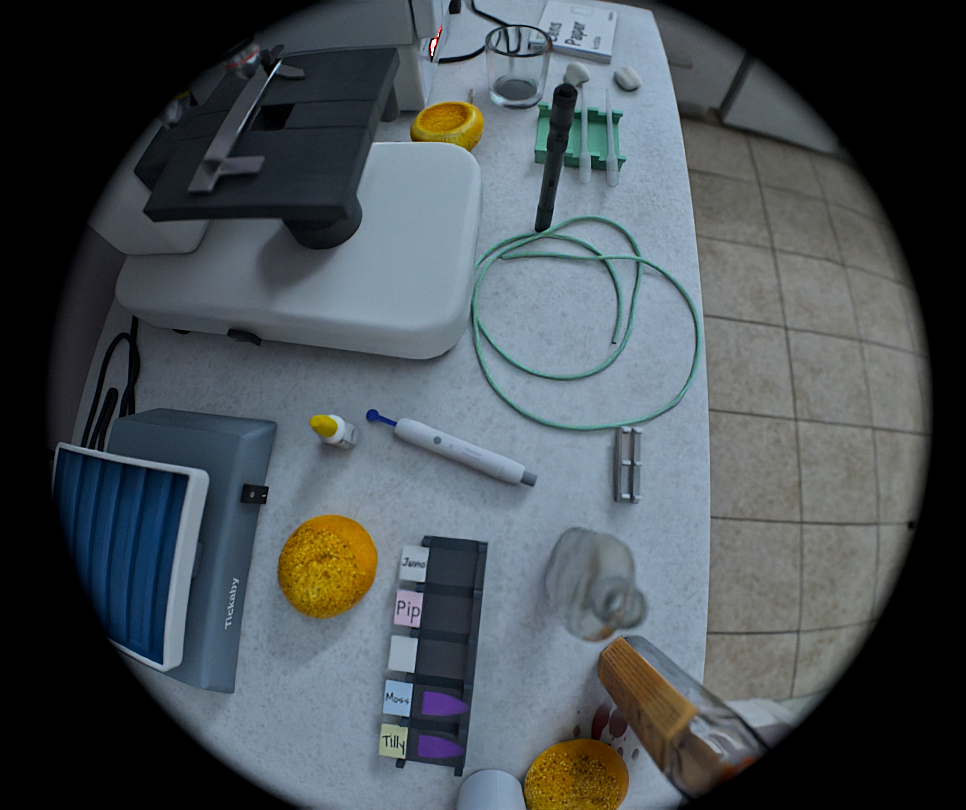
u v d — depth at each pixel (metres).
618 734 0.257
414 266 0.286
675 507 0.299
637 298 0.345
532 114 0.404
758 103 1.212
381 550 0.293
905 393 1.108
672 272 0.351
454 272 0.284
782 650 0.928
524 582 0.286
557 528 0.296
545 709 0.263
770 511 1.024
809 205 1.295
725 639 0.942
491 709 0.264
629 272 0.351
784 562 0.988
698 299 0.344
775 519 1.018
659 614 0.279
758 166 1.339
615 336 0.331
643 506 0.300
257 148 0.198
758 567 0.987
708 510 0.298
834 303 1.189
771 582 0.976
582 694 0.266
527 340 0.335
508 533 0.295
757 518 1.020
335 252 0.290
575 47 0.427
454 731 0.257
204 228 0.292
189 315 0.287
